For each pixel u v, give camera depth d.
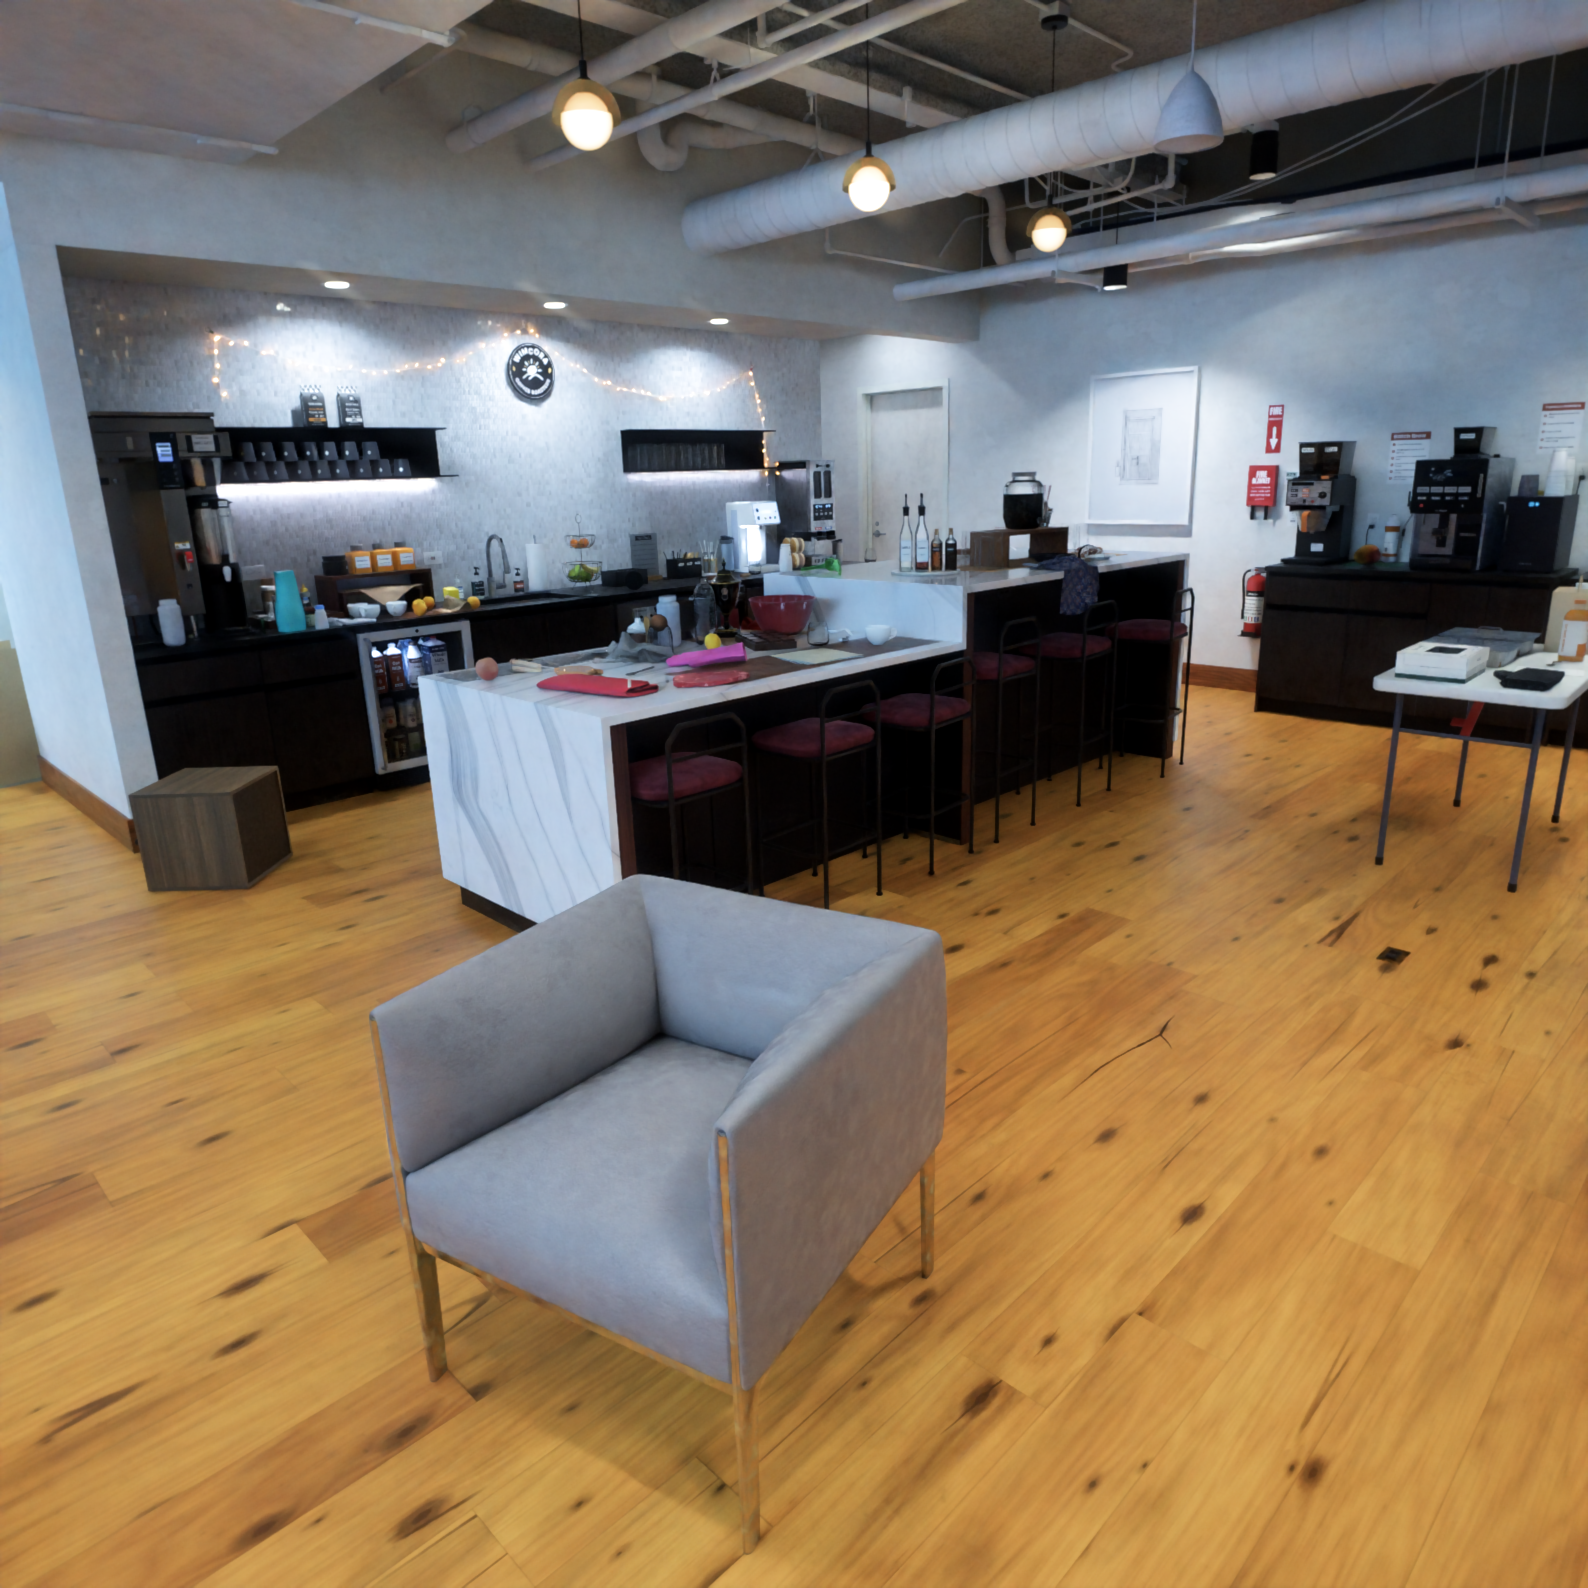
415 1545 1.572
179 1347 1.954
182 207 4.409
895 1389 1.827
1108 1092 2.685
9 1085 2.855
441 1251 1.748
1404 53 3.583
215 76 3.542
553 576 6.752
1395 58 3.608
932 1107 1.933
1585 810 4.694
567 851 3.362
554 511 6.674
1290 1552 1.520
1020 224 7.791
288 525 5.576
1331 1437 1.702
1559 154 5.220
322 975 3.467
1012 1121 2.578
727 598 4.466
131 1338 1.977
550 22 4.848
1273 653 6.595
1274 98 3.919
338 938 3.751
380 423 5.817
